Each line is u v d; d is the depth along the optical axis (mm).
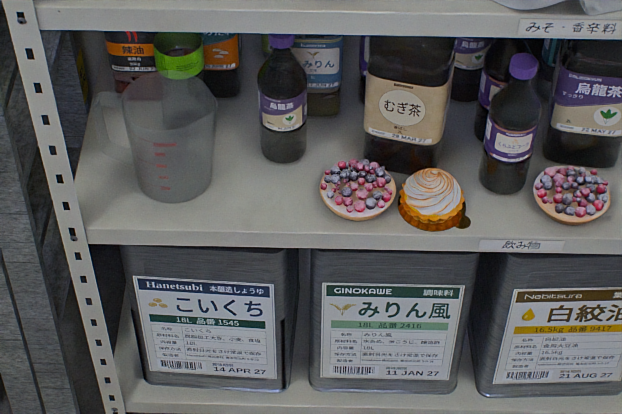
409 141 1468
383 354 1708
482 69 1493
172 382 1789
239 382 1773
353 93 1631
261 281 1577
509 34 1202
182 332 1682
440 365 1726
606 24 1187
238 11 1188
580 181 1450
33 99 1285
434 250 1476
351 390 1784
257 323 1650
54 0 1197
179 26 1205
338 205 1457
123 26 1207
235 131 1579
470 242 1461
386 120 1451
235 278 1576
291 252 1685
